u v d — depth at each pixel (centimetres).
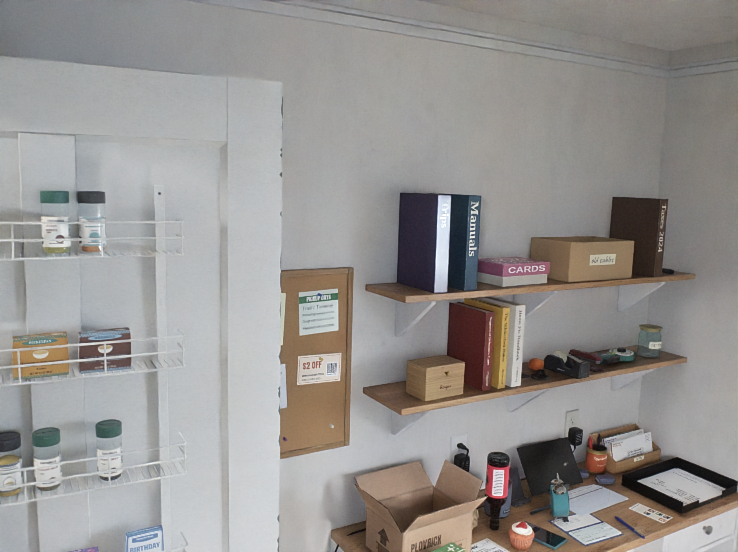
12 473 112.8
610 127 244.3
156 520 132.7
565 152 234.5
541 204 232.0
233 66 170.8
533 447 238.7
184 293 129.1
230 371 134.5
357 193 194.4
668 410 263.8
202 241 129.3
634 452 259.2
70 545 124.2
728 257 239.4
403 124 199.1
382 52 192.1
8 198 112.4
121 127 118.4
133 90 118.4
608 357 237.8
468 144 212.4
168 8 160.8
